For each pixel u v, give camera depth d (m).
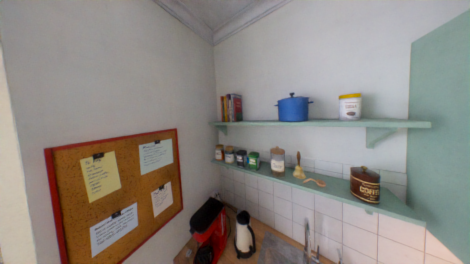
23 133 0.359
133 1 0.608
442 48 0.388
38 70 0.381
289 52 0.776
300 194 0.796
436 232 0.414
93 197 0.471
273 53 0.839
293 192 0.823
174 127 0.800
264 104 0.910
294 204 0.825
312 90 0.716
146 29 0.659
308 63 0.718
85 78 0.466
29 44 0.369
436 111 0.408
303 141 0.767
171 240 0.769
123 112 0.566
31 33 0.372
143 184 0.625
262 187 0.968
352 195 0.529
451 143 0.369
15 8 0.352
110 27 0.531
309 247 0.546
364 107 0.591
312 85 0.714
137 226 0.599
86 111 0.467
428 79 0.431
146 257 0.642
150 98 0.672
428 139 0.434
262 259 0.744
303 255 0.725
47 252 0.390
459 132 0.351
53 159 0.397
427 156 0.439
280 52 0.810
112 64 0.535
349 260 0.667
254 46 0.922
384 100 0.550
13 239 0.445
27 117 0.365
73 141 0.439
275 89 0.850
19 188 0.456
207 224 0.683
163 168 0.719
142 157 0.622
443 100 0.388
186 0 0.771
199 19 0.916
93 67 0.485
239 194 1.124
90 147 0.467
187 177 0.888
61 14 0.421
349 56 0.609
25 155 0.361
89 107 0.474
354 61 0.599
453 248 0.369
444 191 0.389
